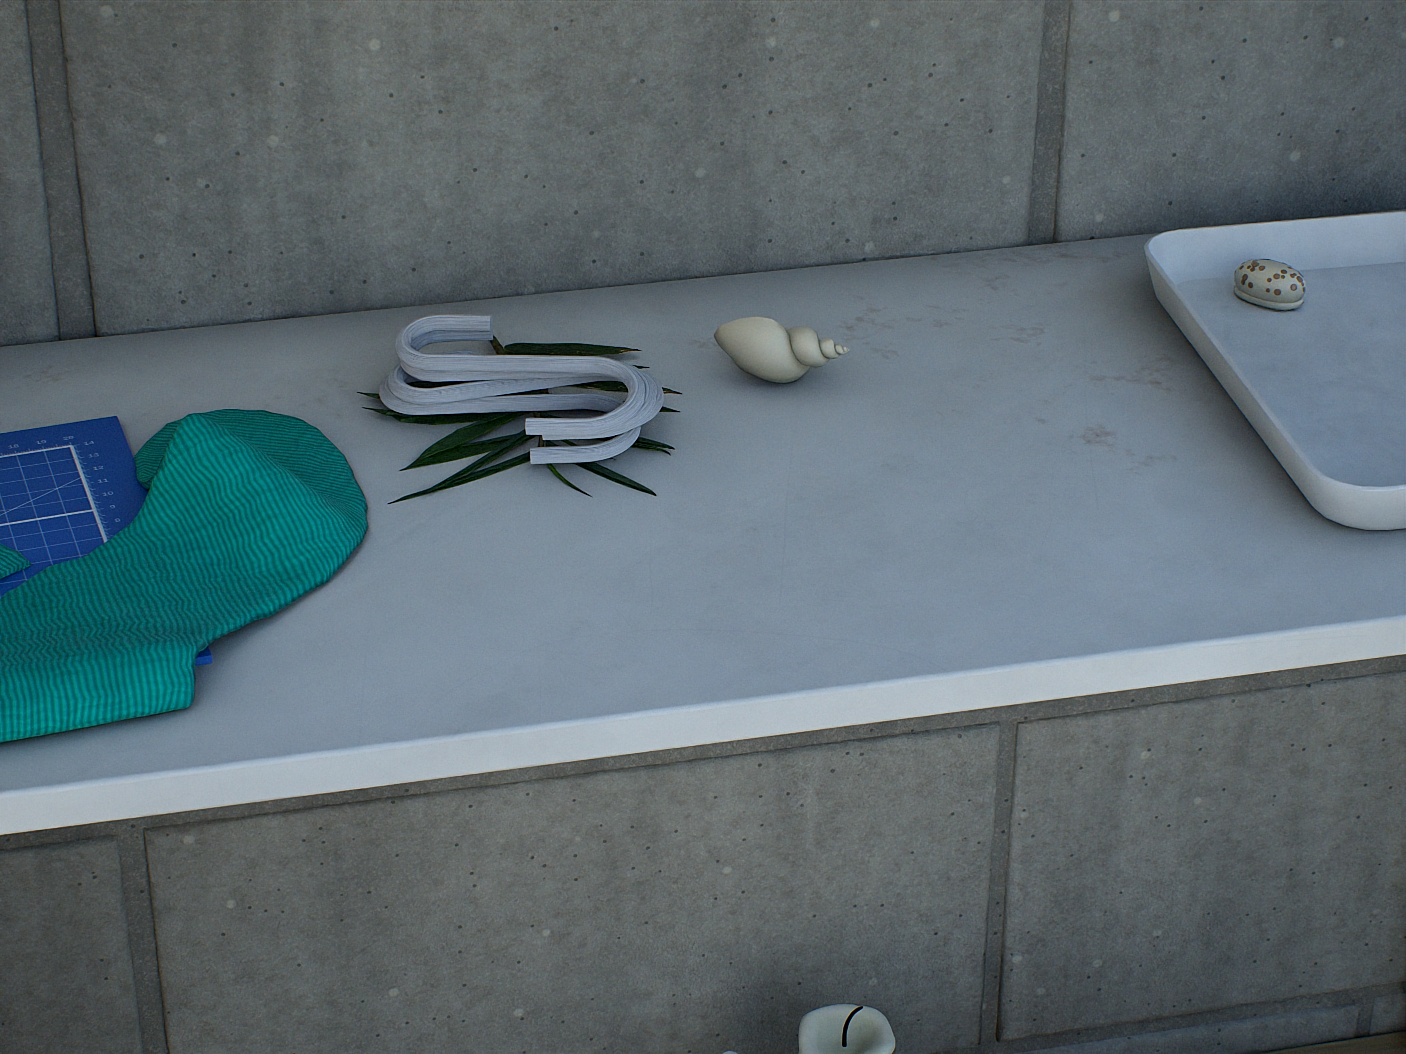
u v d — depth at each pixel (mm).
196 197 1200
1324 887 1513
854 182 1263
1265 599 1044
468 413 1158
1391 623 1035
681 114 1230
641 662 1009
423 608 1038
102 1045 1392
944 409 1162
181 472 1064
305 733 973
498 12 1191
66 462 1119
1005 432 1147
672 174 1242
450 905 1397
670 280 1265
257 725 977
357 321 1226
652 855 1410
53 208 1195
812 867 1434
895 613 1036
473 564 1063
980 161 1271
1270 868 1498
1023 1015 1509
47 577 1042
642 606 1039
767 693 993
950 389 1177
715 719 991
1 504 1092
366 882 1381
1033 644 1019
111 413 1158
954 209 1279
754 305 1239
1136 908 1491
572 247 1248
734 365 1194
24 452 1125
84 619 1013
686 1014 1461
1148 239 1295
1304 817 1487
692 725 990
